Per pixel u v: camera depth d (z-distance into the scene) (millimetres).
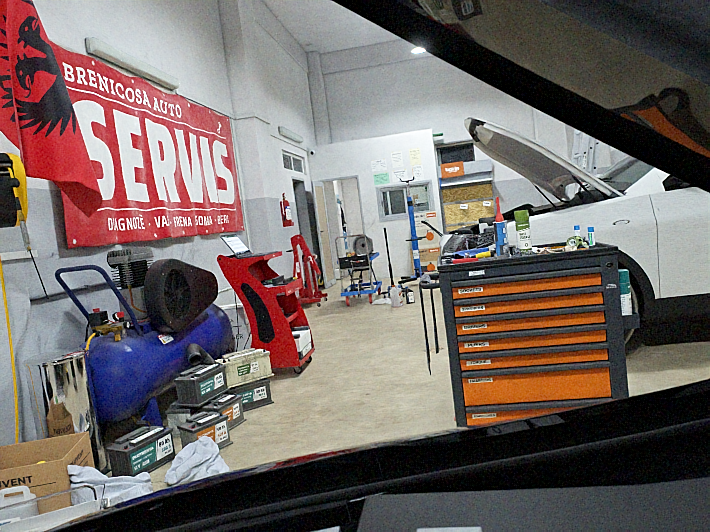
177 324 3518
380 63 11157
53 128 2686
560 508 553
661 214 3513
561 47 553
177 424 3292
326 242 10184
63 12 3722
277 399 3784
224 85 6529
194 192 5330
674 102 542
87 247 3696
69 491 1977
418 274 8754
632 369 3475
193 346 3542
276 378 4324
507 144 4561
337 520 701
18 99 2648
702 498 533
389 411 3276
